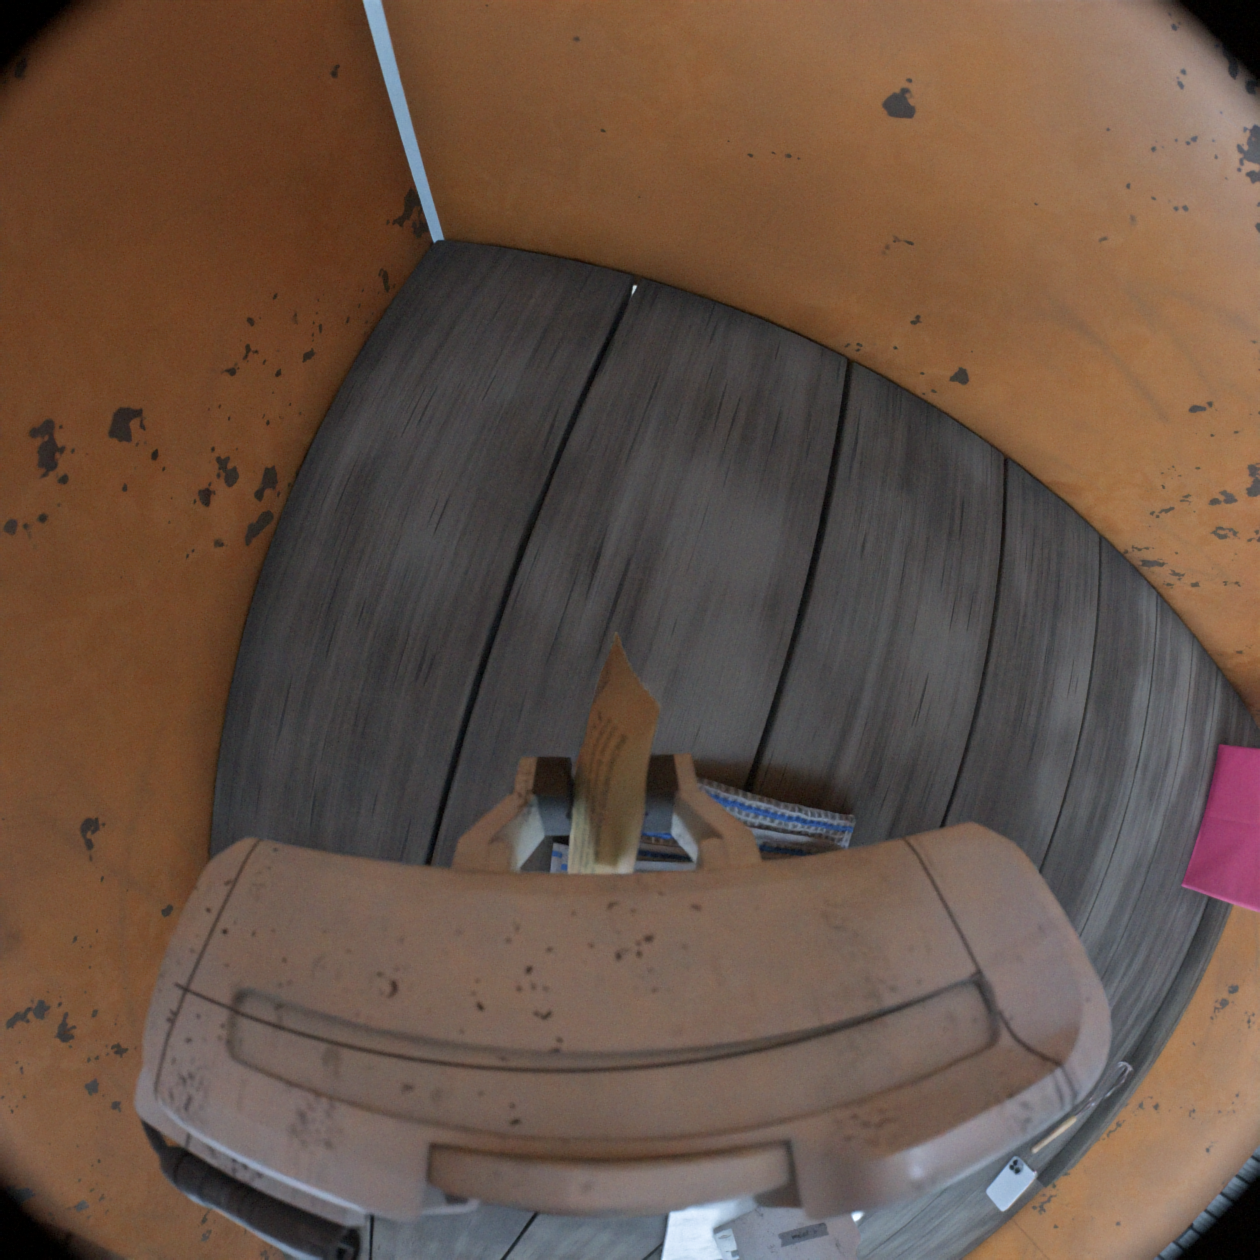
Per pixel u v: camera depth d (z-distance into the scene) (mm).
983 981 55
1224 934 334
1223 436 137
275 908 70
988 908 68
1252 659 293
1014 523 324
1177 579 310
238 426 201
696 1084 51
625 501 292
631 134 179
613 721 116
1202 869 315
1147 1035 329
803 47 95
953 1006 54
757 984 64
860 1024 56
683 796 118
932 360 279
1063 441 272
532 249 301
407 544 278
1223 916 327
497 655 279
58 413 82
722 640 292
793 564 299
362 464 278
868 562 305
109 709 150
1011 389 260
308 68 84
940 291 215
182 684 211
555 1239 234
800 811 275
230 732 258
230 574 238
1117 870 324
